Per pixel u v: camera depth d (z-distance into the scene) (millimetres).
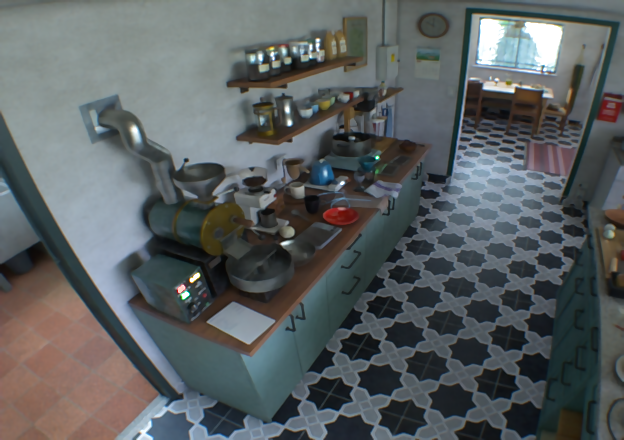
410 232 3398
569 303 2093
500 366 2118
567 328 1919
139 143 1188
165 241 1531
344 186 2395
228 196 1965
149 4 1176
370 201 2216
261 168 2153
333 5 2259
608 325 1316
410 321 2484
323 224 1987
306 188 2386
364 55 2864
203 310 1476
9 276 2935
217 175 1367
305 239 1866
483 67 6288
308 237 1880
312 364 2204
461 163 4707
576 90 5770
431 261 3031
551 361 1969
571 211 3640
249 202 1844
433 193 4024
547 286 2705
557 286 2697
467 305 2586
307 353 1977
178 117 1507
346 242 1873
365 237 2282
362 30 2699
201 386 1909
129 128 1144
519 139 5504
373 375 2121
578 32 5240
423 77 3579
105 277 1399
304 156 2548
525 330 2350
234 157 1914
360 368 2169
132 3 1117
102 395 1968
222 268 1519
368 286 2801
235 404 1867
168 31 1299
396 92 3422
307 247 1782
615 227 1910
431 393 1991
